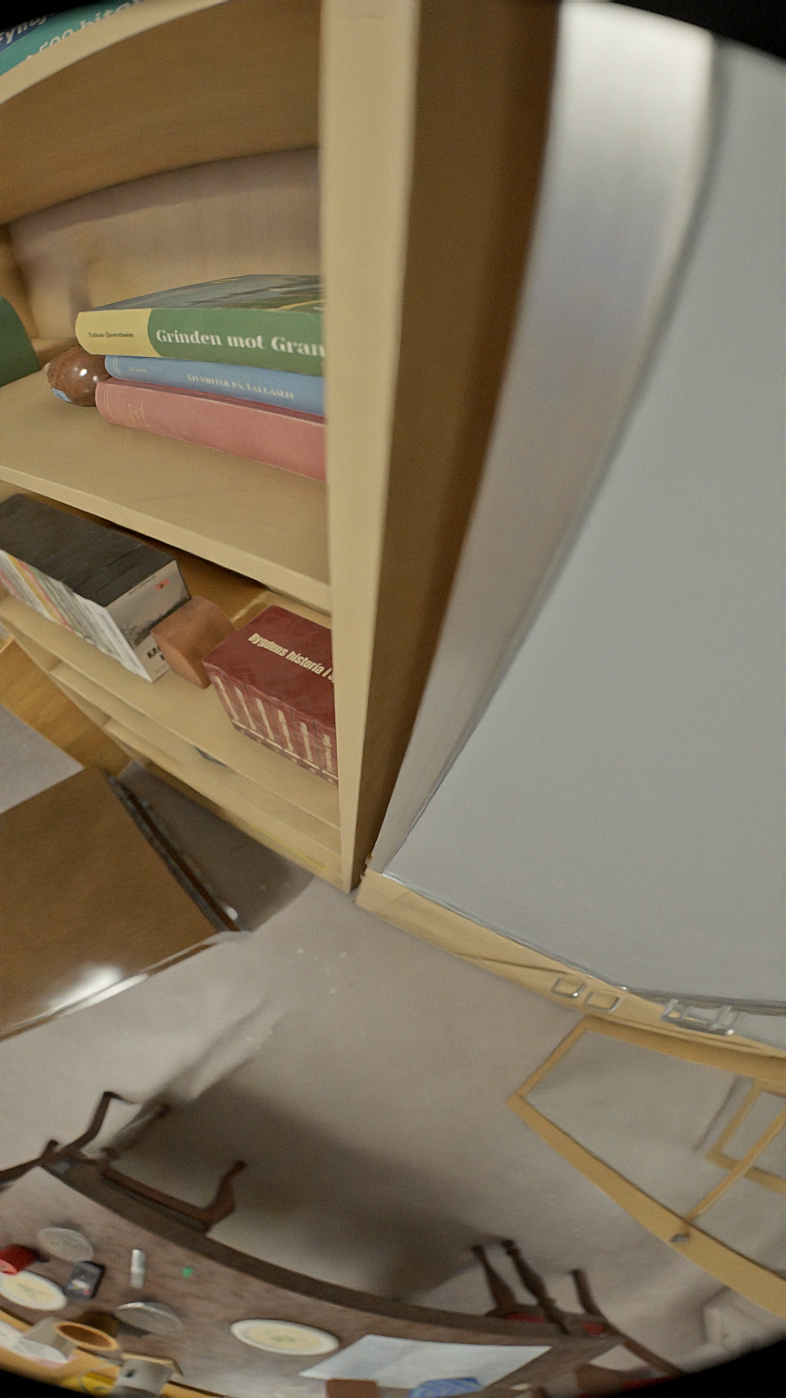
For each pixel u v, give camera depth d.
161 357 0.217
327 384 0.109
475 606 0.127
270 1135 1.041
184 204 0.266
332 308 0.087
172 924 1.058
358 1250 0.742
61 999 0.928
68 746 1.406
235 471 0.250
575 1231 0.738
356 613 0.195
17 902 1.057
